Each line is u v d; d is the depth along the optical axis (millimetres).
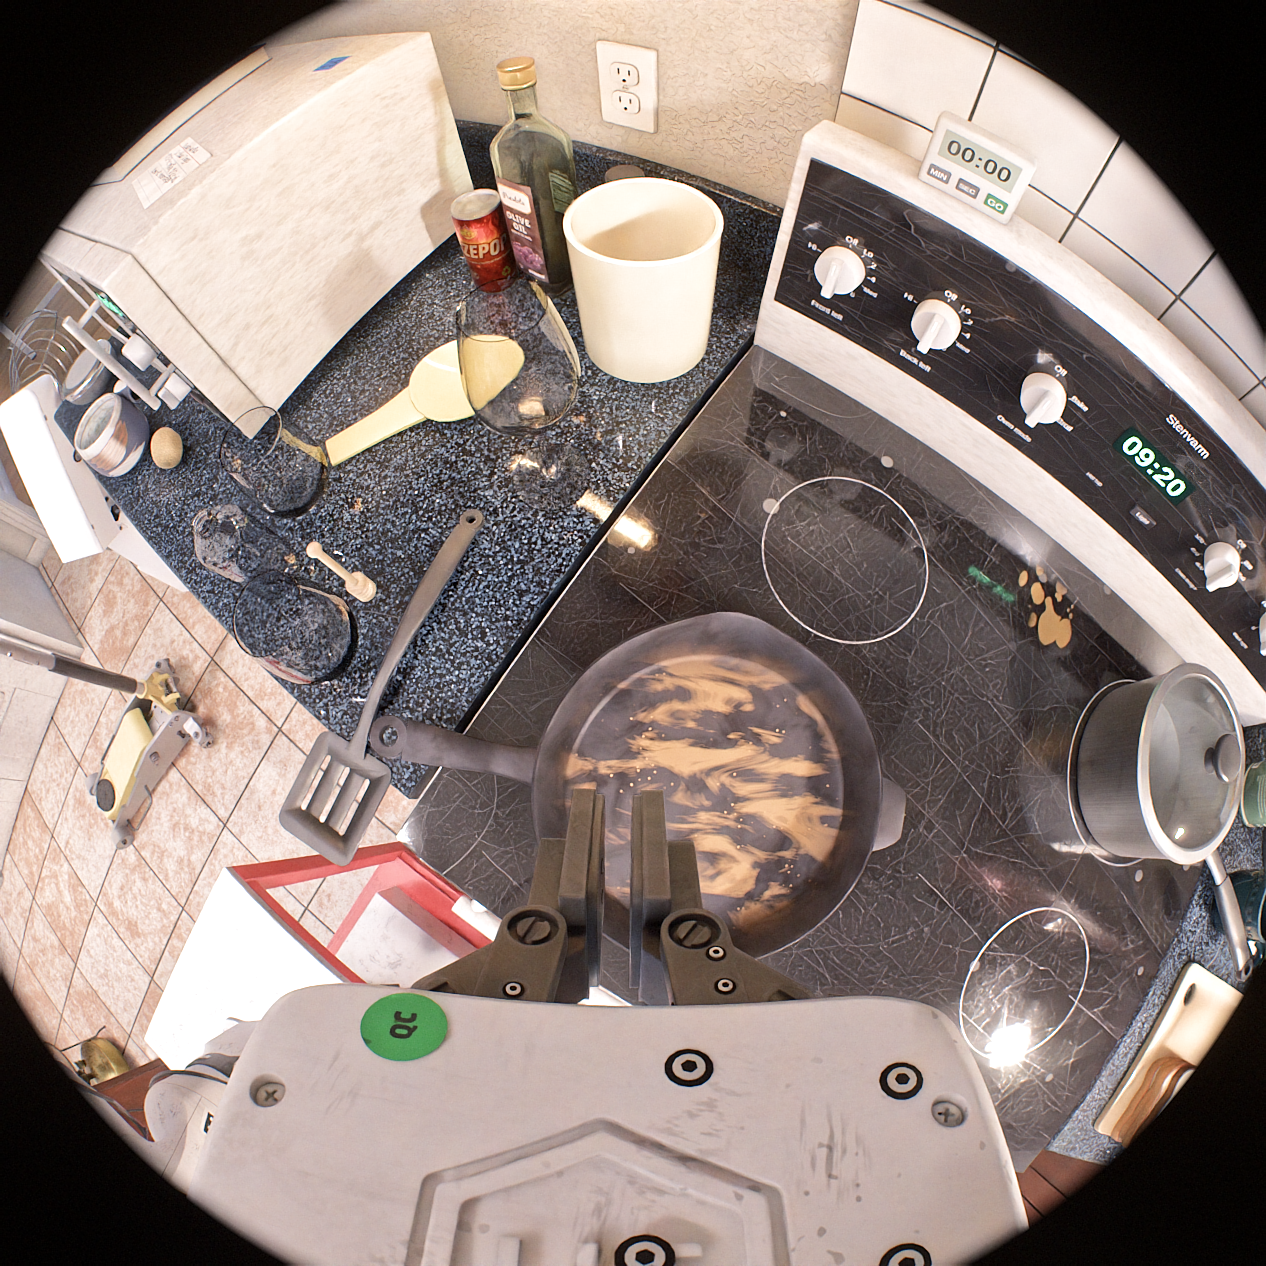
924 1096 54
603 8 350
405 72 380
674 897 119
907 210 347
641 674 506
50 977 1255
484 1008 70
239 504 567
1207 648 448
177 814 1393
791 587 523
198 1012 571
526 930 103
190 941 595
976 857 464
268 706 1454
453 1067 60
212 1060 443
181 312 387
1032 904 449
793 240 436
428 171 514
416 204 539
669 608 522
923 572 522
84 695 1484
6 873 1342
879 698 499
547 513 547
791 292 488
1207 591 402
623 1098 57
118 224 314
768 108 401
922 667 503
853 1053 62
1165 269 279
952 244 348
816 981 448
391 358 598
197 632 1510
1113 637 500
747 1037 66
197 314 402
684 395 570
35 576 1531
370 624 530
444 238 616
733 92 400
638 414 566
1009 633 506
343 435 567
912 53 264
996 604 513
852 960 451
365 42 362
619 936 424
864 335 481
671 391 571
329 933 1320
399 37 356
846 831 459
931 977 442
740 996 88
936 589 518
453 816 490
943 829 471
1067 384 377
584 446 561
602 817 134
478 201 503
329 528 554
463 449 566
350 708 514
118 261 298
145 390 505
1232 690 451
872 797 441
